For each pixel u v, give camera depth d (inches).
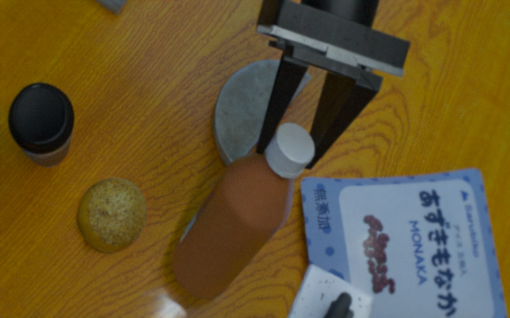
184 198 29.51
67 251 28.38
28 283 27.87
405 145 31.28
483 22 33.44
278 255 29.30
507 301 29.87
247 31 31.92
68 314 27.72
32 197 28.81
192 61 31.22
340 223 28.37
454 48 32.88
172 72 30.98
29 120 25.39
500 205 31.01
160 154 29.91
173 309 28.23
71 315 27.73
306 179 29.24
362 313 13.05
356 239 28.07
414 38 32.79
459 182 29.66
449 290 27.83
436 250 28.11
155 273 28.53
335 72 20.04
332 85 20.29
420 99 31.97
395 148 31.19
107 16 31.35
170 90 30.74
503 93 32.53
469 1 33.66
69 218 28.75
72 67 30.52
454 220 28.72
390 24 32.85
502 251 30.45
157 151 29.93
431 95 32.09
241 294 28.69
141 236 28.88
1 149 29.20
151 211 29.20
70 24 31.05
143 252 28.71
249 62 31.52
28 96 25.57
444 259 28.10
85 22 31.16
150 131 30.13
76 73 30.47
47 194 28.91
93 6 31.41
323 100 20.81
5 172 28.96
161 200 29.37
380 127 31.38
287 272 29.15
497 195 31.12
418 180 29.48
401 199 28.68
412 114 31.73
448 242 28.32
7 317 27.44
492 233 30.62
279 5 17.98
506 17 33.65
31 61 30.38
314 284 13.40
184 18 31.75
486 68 32.78
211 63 31.30
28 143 25.16
